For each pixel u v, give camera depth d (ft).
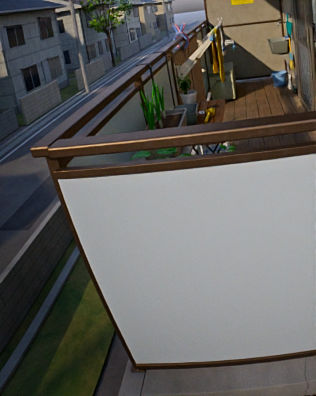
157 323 3.536
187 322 3.547
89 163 3.826
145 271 3.314
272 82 19.501
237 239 3.257
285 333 3.682
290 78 17.697
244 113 14.928
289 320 3.619
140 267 3.297
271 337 3.688
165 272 3.328
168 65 8.809
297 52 15.365
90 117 3.814
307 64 13.800
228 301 3.480
